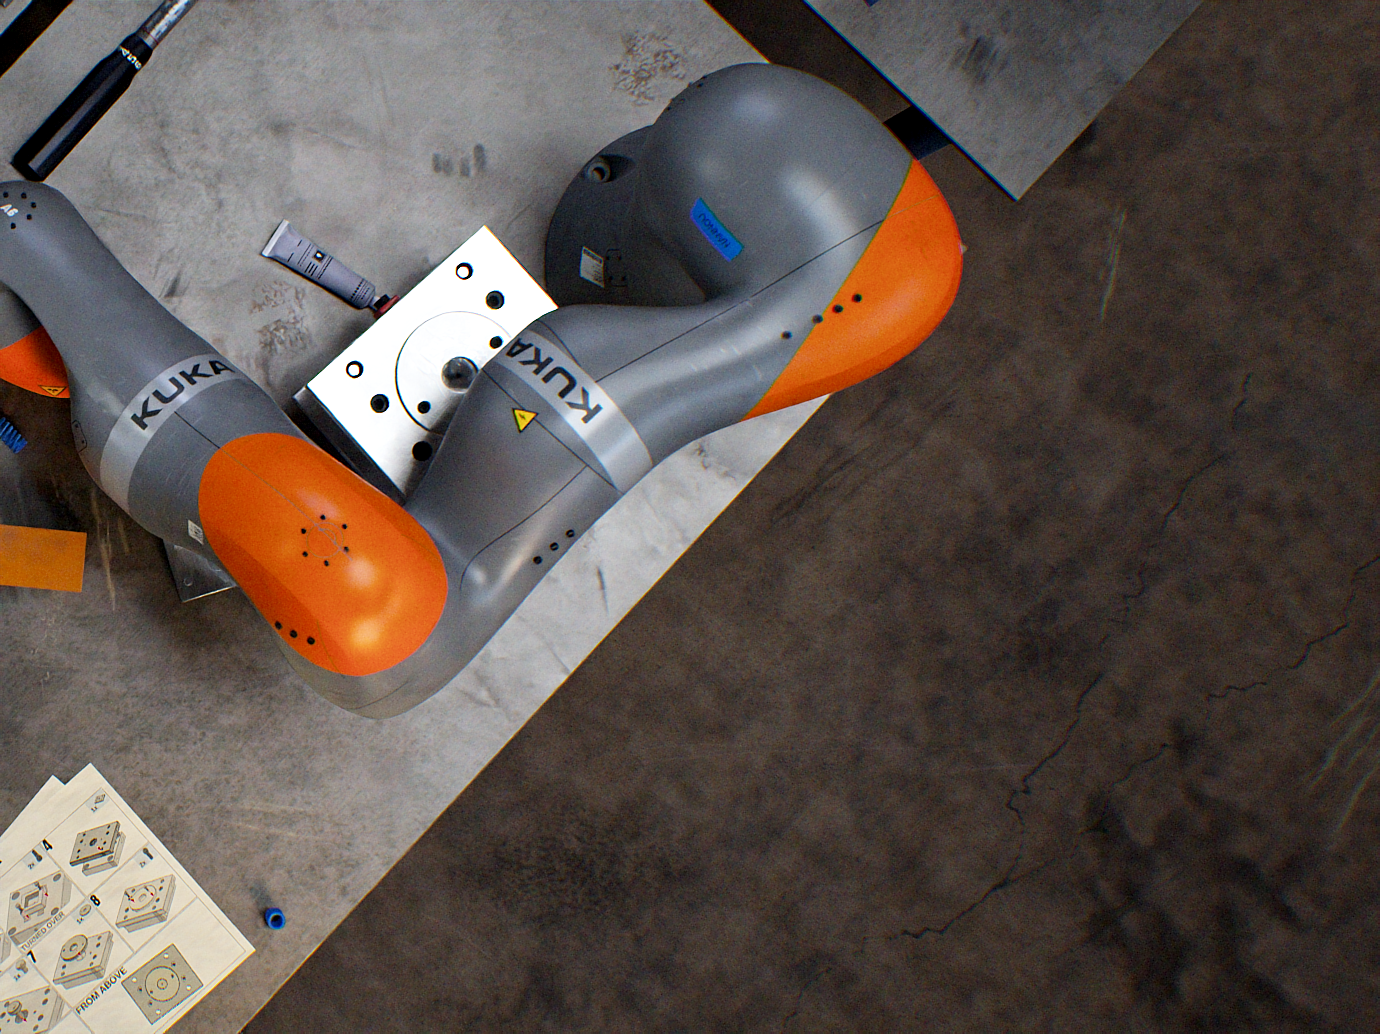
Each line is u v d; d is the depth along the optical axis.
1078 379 3.186
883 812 3.175
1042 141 2.369
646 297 2.202
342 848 2.376
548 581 2.381
